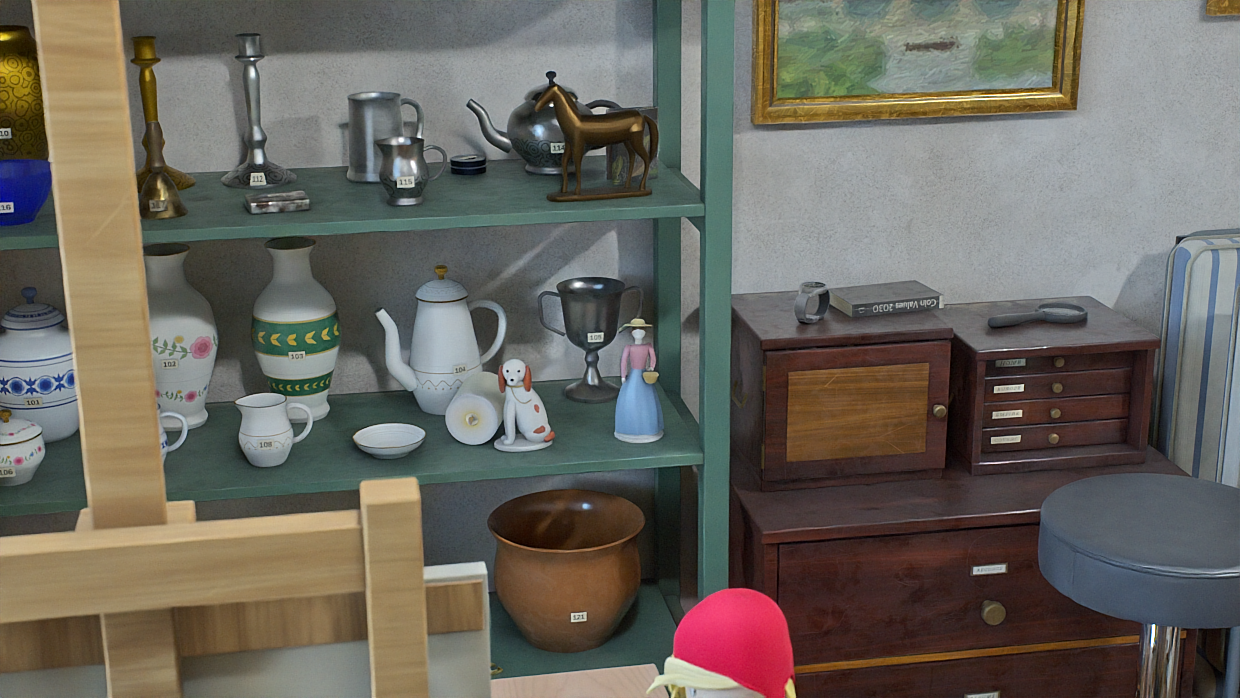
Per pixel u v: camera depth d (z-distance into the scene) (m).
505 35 2.771
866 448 2.744
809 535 2.622
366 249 2.834
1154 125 3.012
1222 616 2.289
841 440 2.733
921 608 2.705
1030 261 3.047
